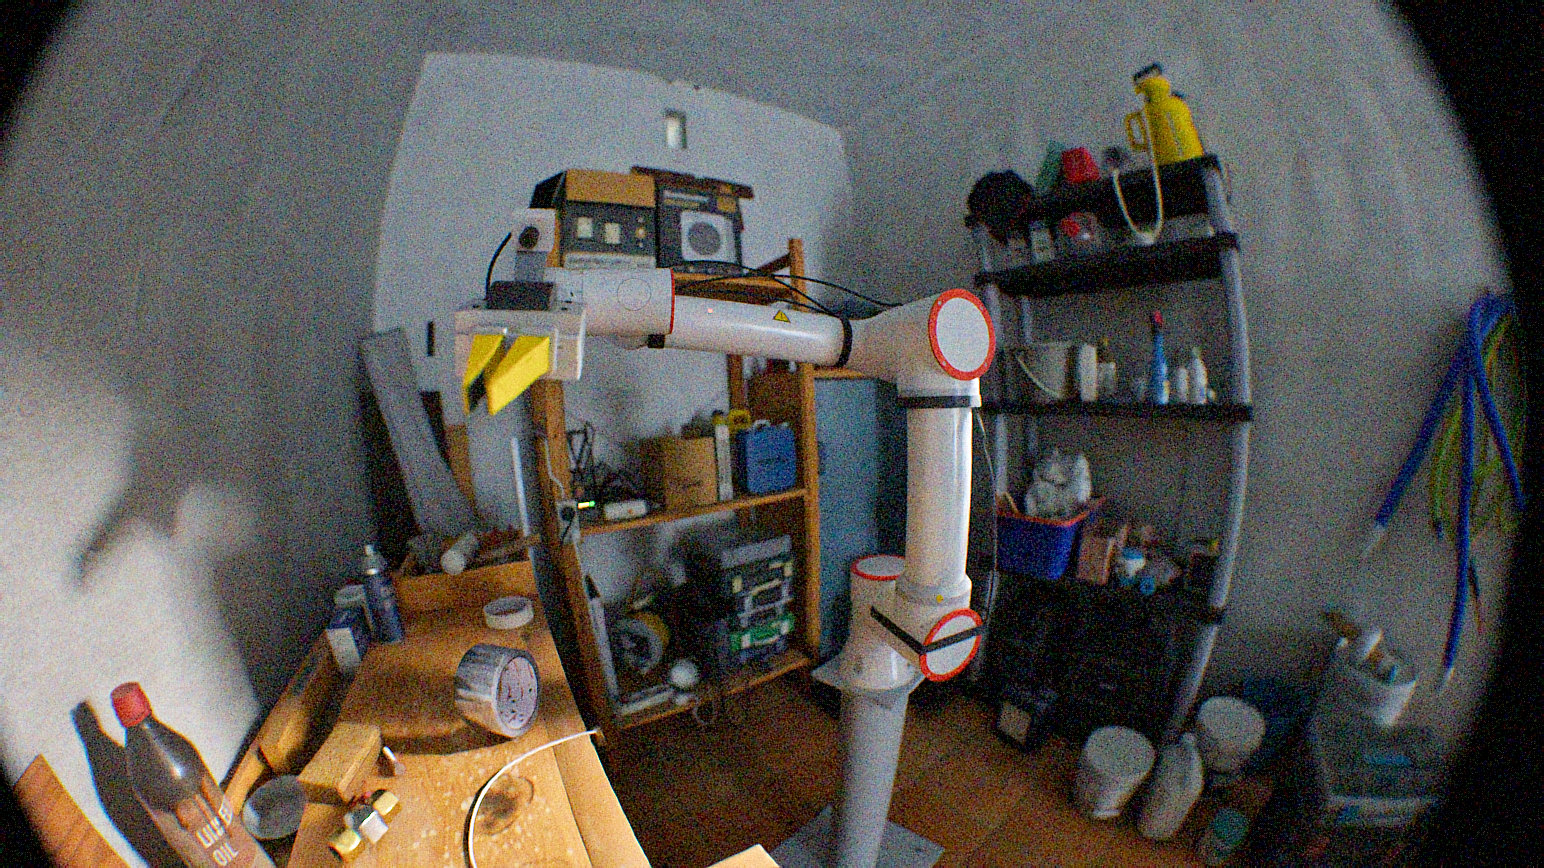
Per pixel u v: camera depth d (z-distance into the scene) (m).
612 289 0.455
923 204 1.878
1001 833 0.791
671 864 0.859
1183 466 1.025
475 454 1.453
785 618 1.630
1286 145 0.461
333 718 0.403
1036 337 1.513
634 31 1.324
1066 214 1.102
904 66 1.560
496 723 0.368
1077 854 0.623
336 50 0.488
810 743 1.359
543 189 1.158
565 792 0.331
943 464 0.531
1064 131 1.171
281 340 0.564
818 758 1.275
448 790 0.302
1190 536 1.000
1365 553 0.376
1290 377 0.654
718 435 1.425
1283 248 0.593
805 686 1.723
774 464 1.520
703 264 1.379
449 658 0.557
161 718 0.145
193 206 0.246
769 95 1.877
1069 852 0.640
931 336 0.488
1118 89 0.909
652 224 1.281
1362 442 0.431
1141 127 0.775
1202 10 0.480
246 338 0.434
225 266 0.348
